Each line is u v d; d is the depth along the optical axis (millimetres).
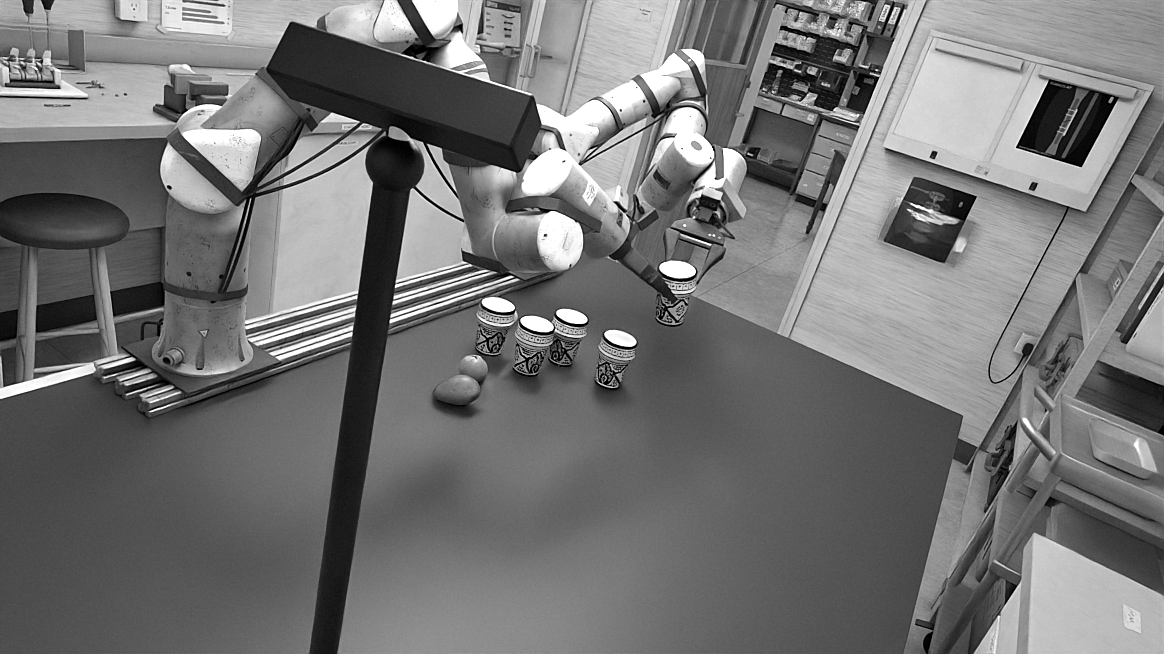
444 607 999
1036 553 1133
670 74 1938
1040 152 2924
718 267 5179
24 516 963
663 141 1849
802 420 1750
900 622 1198
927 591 2505
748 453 1554
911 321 3393
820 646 1106
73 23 2279
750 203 7312
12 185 2278
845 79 8035
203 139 1051
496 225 1247
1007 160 2988
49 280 2541
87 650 824
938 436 1855
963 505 3077
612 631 1033
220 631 885
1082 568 1127
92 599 881
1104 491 1557
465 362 1520
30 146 2275
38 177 2329
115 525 986
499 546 1128
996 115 2971
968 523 2725
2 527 940
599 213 1253
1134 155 2834
